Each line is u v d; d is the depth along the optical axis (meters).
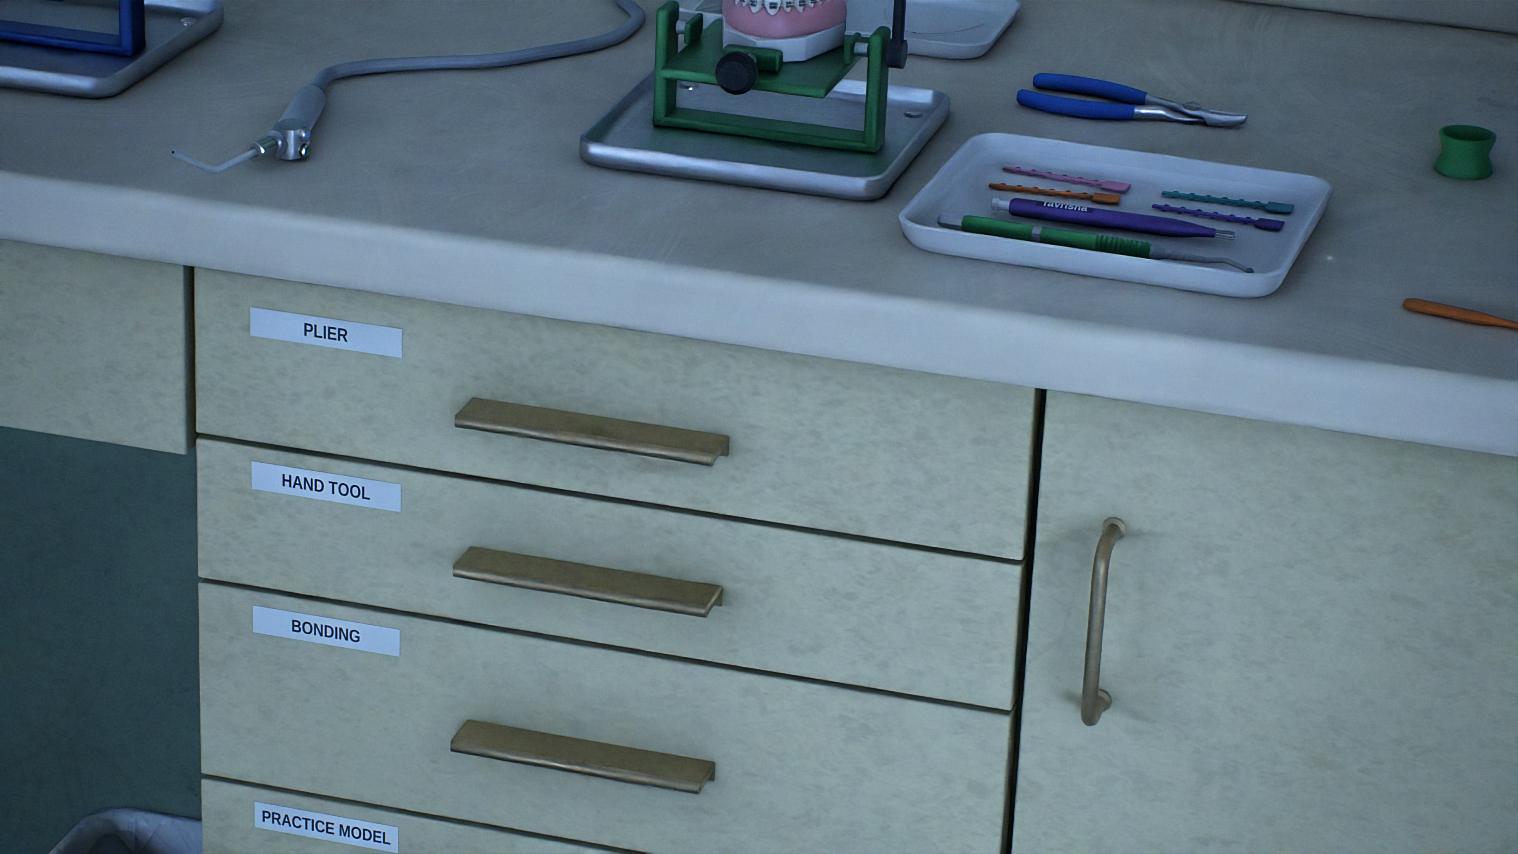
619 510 2.002
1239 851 1.972
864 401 1.941
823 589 1.985
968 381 1.921
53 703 2.852
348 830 2.121
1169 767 1.966
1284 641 1.923
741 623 2.006
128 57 2.198
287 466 2.049
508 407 1.991
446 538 2.037
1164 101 2.187
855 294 1.901
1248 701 1.941
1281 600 1.916
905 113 2.157
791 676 2.015
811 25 2.078
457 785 2.091
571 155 2.078
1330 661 1.920
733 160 2.072
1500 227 2.033
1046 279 1.929
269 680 2.100
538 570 2.009
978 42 2.266
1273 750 1.947
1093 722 1.934
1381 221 2.033
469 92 2.174
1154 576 1.930
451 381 2.003
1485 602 1.886
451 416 2.010
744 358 1.951
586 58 2.244
